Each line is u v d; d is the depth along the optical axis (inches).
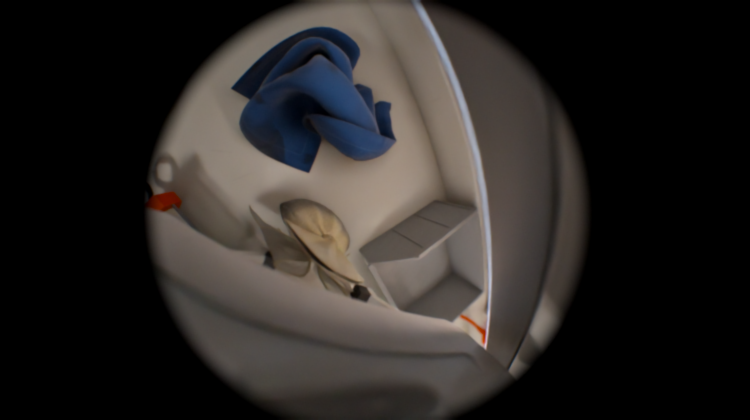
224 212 5.86
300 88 3.67
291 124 5.88
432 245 6.30
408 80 7.46
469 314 14.12
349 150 5.12
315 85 3.66
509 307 2.61
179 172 4.78
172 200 4.24
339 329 2.19
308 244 3.92
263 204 6.44
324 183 7.23
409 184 8.82
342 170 7.40
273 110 4.72
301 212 5.37
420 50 5.77
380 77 7.06
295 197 6.89
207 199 5.49
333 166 7.22
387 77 7.18
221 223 5.88
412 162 8.63
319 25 5.43
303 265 4.81
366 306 3.27
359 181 7.79
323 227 5.57
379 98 7.29
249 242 6.48
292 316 1.98
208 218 5.62
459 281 10.53
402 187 8.70
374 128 5.25
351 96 4.18
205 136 4.97
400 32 5.83
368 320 2.77
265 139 5.44
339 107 4.18
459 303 9.15
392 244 7.59
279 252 3.84
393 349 2.19
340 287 4.72
